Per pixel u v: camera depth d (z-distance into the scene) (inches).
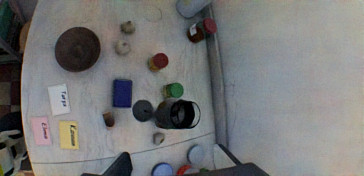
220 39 24.71
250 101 20.17
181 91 19.07
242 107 21.38
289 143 14.73
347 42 8.08
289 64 15.03
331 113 10.36
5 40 16.78
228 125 23.70
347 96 8.60
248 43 20.04
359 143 6.16
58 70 13.01
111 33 17.12
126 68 17.88
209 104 25.18
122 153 4.51
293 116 14.61
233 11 21.76
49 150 11.11
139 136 17.70
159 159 18.73
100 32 16.28
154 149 18.61
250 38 19.66
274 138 16.66
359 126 6.66
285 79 15.60
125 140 16.61
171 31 22.55
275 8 15.63
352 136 7.36
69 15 13.91
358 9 5.33
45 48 12.09
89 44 15.04
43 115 11.41
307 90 13.14
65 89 13.28
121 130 16.53
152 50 20.27
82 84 14.57
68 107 13.26
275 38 16.34
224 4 23.19
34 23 10.96
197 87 24.09
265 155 17.55
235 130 22.42
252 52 19.59
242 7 20.17
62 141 12.23
